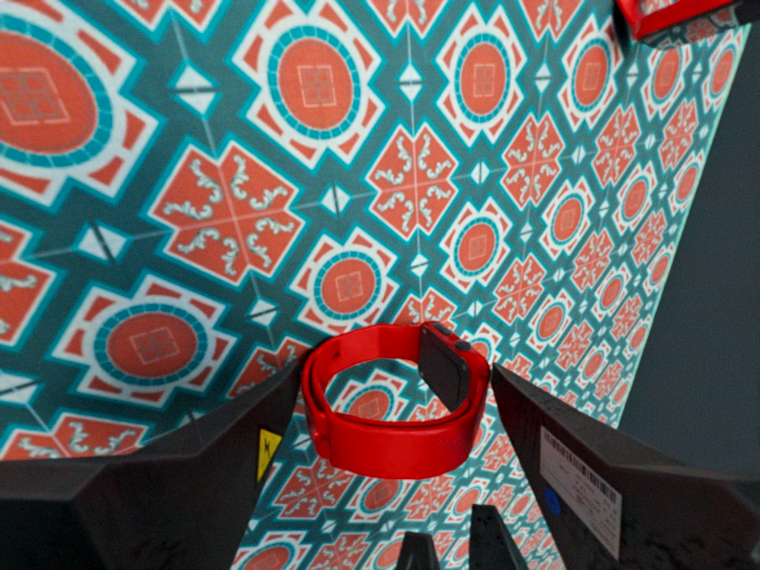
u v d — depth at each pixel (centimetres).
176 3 8.7
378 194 13.5
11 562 5.0
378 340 16.0
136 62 8.7
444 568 30.5
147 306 10.9
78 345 10.3
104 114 8.8
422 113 13.2
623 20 16.6
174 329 11.6
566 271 22.4
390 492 21.7
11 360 9.7
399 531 24.1
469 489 27.1
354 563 22.7
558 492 8.0
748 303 26.5
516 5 13.5
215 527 7.6
